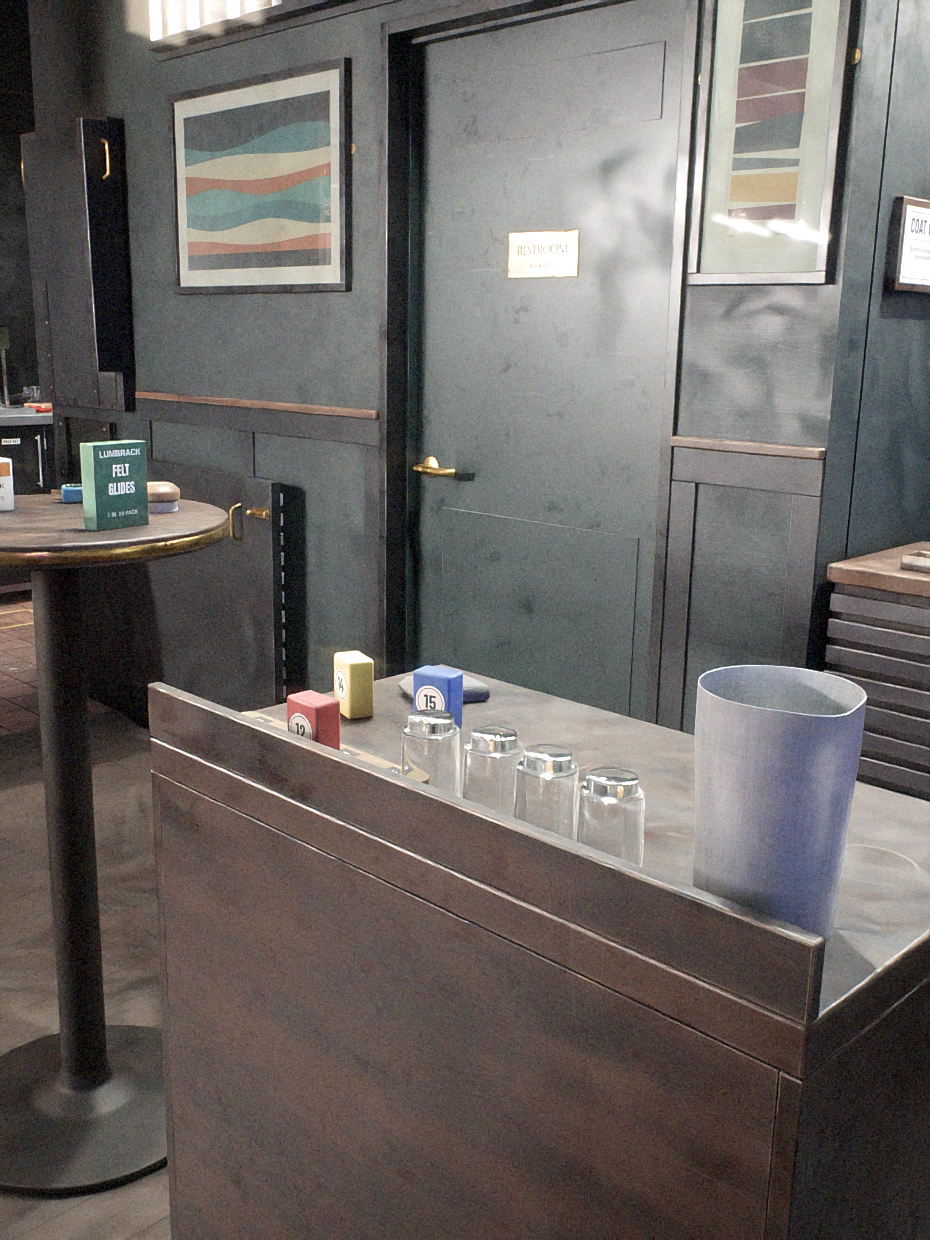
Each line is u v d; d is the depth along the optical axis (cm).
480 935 100.0
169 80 354.7
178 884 133.7
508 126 279.6
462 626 315.7
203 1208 141.2
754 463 237.7
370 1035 112.9
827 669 238.1
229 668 364.7
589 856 90.3
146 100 364.4
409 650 328.9
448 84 290.9
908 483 255.1
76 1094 207.0
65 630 189.7
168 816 133.0
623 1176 92.7
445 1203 108.8
